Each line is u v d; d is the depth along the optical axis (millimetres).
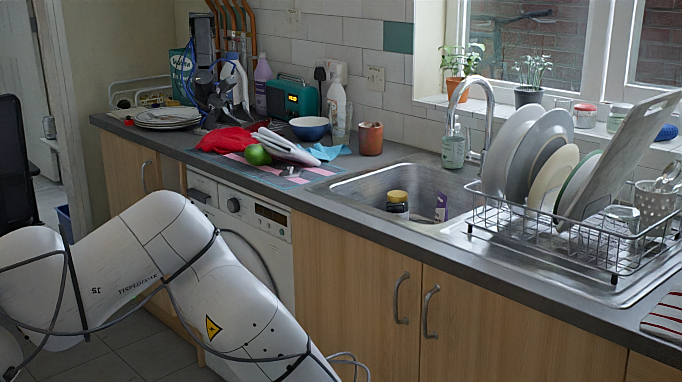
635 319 1228
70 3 2955
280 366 669
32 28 4430
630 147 1423
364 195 2029
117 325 2963
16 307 628
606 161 1374
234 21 2869
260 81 2703
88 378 2599
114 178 2842
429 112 2220
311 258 1918
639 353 1226
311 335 2011
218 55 3018
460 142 2027
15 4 4505
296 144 2347
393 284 1682
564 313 1287
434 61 2293
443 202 1815
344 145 2244
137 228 668
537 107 1613
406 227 1635
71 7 2962
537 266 1444
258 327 649
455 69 2153
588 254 1496
